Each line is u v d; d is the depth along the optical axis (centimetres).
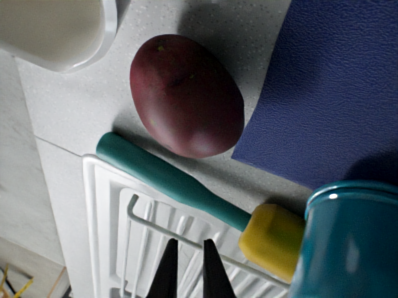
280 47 30.1
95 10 28.1
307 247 33.6
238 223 44.3
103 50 25.4
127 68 37.9
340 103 32.0
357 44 27.8
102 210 63.5
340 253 31.1
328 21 27.3
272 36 29.9
